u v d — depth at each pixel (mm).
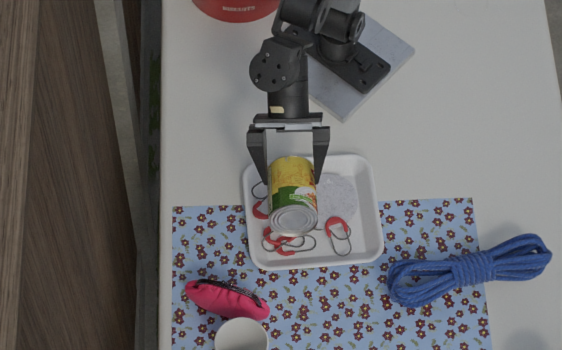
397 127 2172
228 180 2114
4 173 1193
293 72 1804
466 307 2009
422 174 2128
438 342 1979
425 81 2220
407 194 2108
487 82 2222
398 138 2161
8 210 1174
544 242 2070
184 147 2143
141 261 2728
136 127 2368
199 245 2053
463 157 2146
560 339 1987
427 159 2142
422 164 2137
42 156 1392
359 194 2096
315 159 1894
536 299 2020
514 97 2208
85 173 1792
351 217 2057
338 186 2084
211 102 2189
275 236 2058
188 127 2163
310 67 2209
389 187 2114
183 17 2276
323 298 2012
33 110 1241
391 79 2220
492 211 2096
